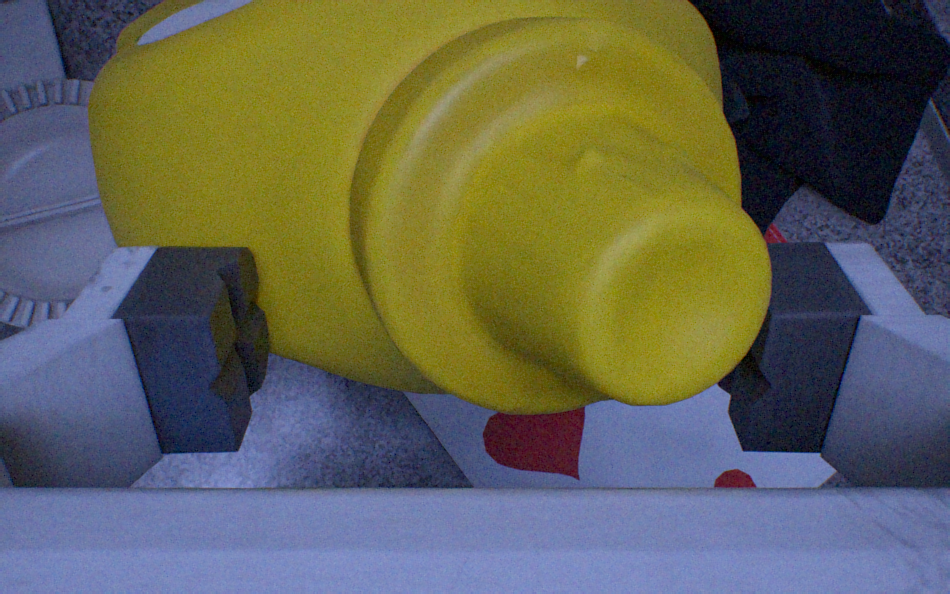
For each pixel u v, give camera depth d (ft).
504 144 0.250
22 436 0.247
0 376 0.238
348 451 1.458
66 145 1.470
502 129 0.251
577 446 1.490
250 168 0.309
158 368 0.279
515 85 0.250
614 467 1.492
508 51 0.246
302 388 1.465
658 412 1.516
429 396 1.473
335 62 0.291
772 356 0.273
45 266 1.436
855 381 0.271
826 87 1.643
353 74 0.287
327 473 1.448
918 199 1.659
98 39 1.518
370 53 0.287
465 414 1.476
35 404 0.247
